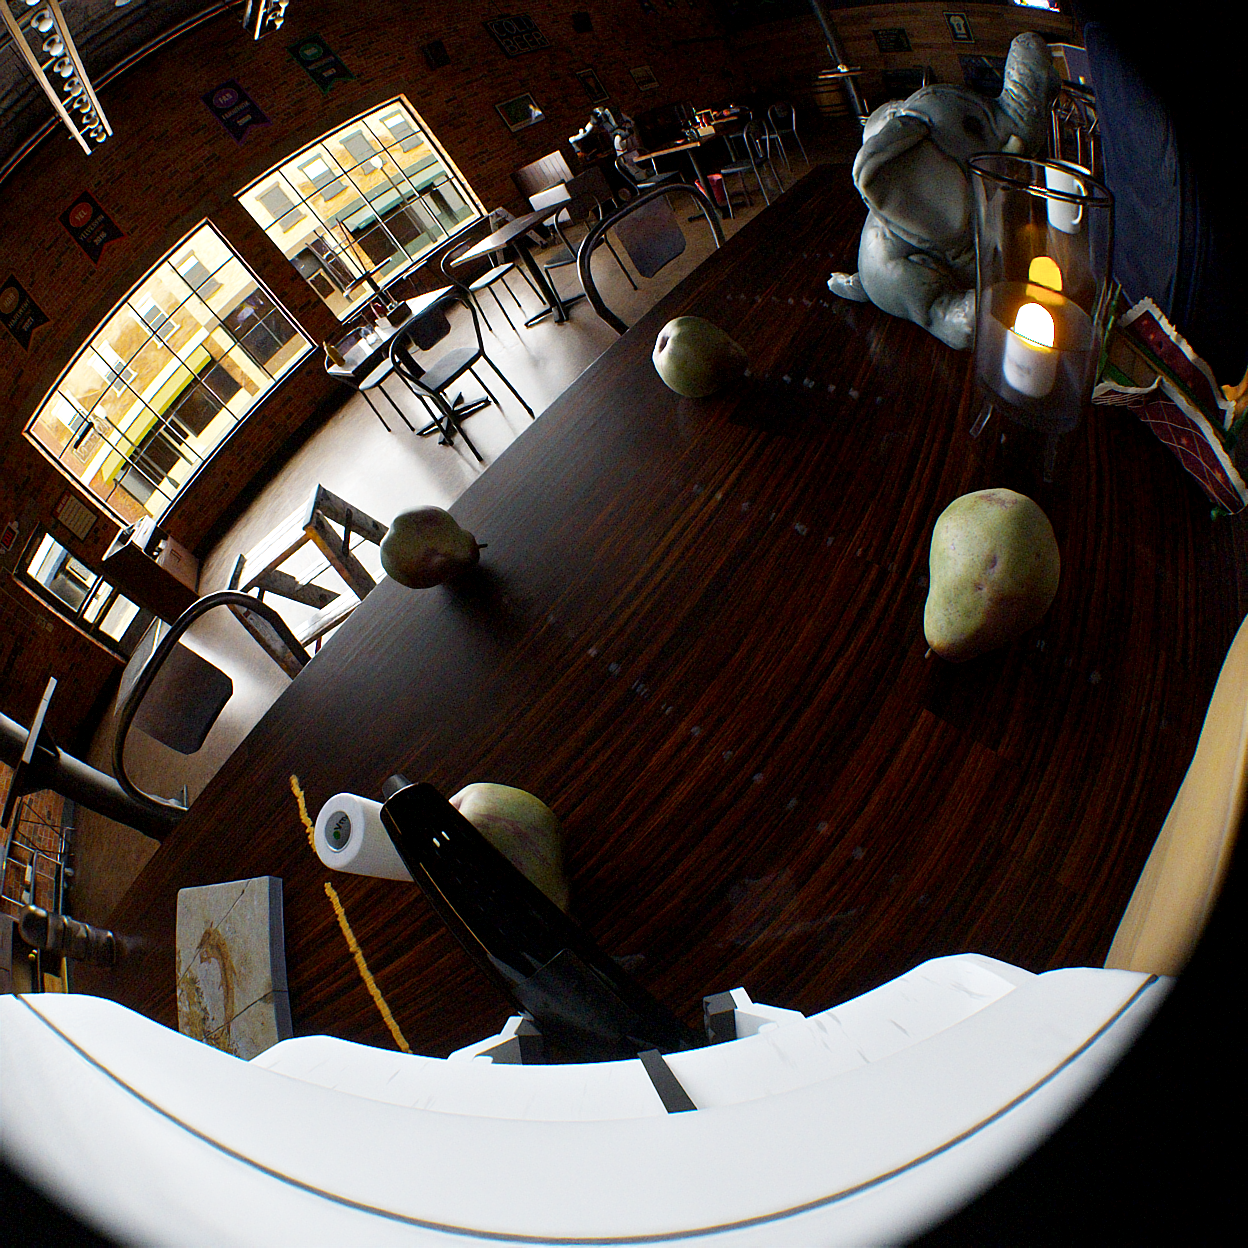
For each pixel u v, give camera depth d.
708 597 0.257
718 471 0.310
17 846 2.161
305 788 0.334
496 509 0.427
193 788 2.050
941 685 0.147
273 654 1.234
